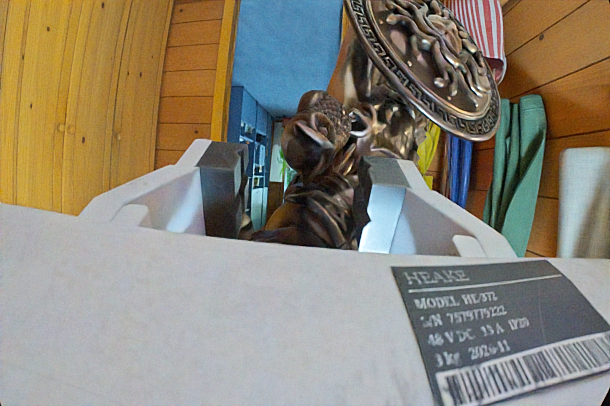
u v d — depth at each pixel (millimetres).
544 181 782
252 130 5546
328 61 3255
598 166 518
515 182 841
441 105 103
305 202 84
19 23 808
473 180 1347
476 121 111
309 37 2674
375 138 108
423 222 62
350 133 107
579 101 617
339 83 111
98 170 1408
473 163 1354
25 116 892
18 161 881
